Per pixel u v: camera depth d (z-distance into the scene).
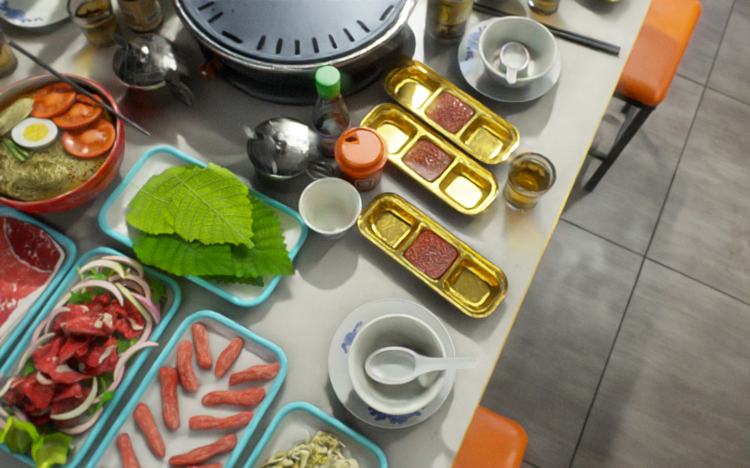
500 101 0.928
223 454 0.719
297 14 0.841
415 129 0.886
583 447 1.459
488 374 0.770
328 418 0.724
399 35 0.853
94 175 0.761
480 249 0.834
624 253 1.653
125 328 0.761
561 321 1.574
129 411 0.722
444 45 0.965
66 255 0.804
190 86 0.919
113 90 0.911
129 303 0.761
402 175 0.874
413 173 0.856
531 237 0.844
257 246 0.799
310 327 0.785
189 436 0.726
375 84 0.932
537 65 0.928
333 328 0.785
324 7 0.847
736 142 1.800
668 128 1.810
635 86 1.334
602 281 1.620
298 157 0.810
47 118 0.790
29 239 0.806
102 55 0.935
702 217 1.702
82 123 0.783
